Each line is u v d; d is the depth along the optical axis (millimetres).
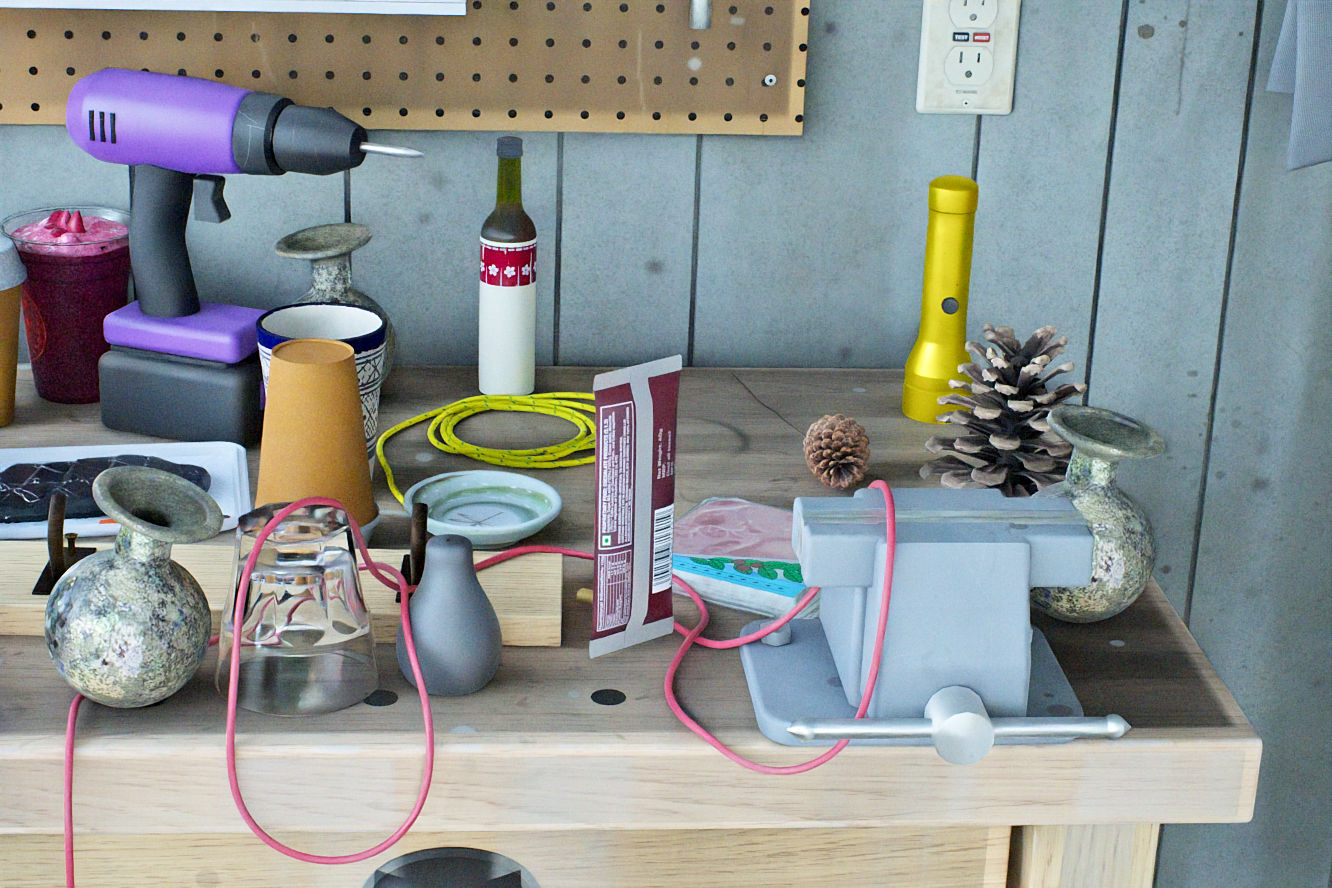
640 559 1309
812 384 1762
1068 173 1767
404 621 1257
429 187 1732
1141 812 1263
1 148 1697
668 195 1749
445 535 1265
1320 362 1837
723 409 1702
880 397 1740
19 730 1215
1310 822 1981
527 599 1343
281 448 1399
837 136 1743
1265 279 1809
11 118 1666
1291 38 1637
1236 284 1809
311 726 1232
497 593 1349
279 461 1401
